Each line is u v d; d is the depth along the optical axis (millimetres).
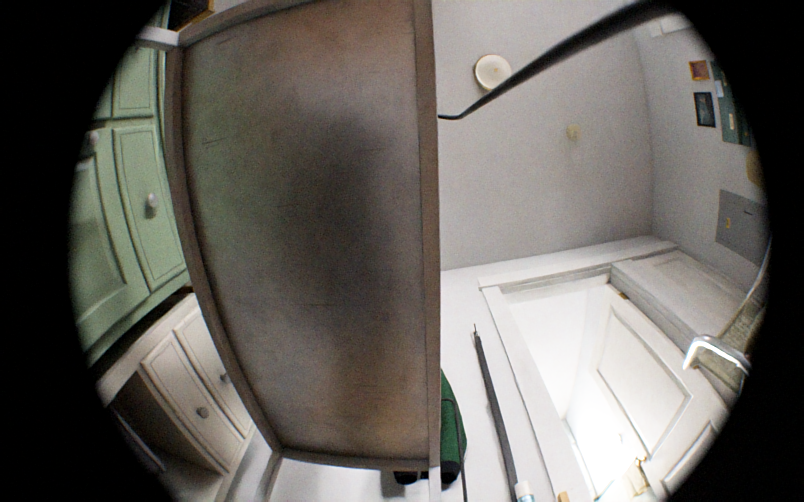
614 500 1568
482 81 1855
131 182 413
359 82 335
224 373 657
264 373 501
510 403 1064
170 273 528
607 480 1822
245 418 680
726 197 1214
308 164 371
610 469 1821
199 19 644
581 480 634
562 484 647
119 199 384
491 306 1746
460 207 2226
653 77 1658
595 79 1843
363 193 385
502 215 2244
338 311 446
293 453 580
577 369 2796
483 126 2018
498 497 685
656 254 1888
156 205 497
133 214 422
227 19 268
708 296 1224
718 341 392
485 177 2147
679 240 1851
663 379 1207
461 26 1755
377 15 302
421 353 472
